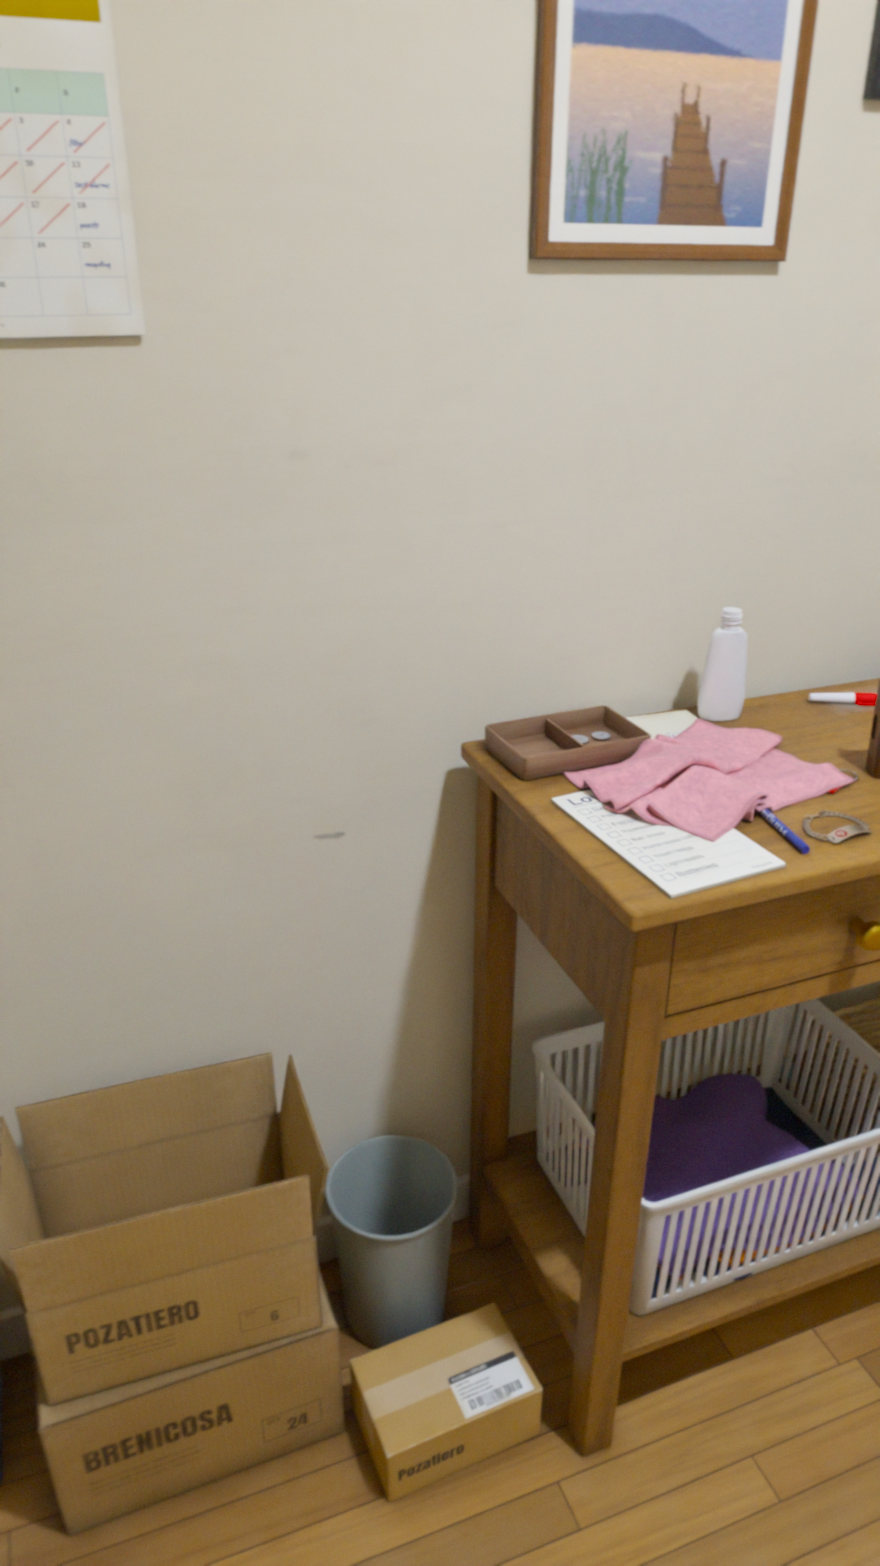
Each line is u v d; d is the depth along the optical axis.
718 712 1.245
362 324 0.996
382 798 1.223
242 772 1.145
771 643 1.336
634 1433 1.274
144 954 1.195
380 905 1.286
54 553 0.982
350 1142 1.433
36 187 0.852
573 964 1.067
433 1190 1.403
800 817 1.029
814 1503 1.199
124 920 1.168
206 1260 1.082
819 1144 1.462
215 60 0.866
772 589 1.301
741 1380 1.336
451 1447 1.205
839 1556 1.148
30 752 1.052
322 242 0.954
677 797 1.024
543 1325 1.408
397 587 1.120
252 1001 1.276
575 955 1.059
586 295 1.062
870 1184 1.285
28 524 0.963
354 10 0.887
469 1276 1.478
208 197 0.906
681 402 1.150
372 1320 1.343
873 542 1.327
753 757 1.136
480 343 1.044
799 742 1.195
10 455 0.934
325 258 0.960
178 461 0.988
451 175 0.969
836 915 1.004
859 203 1.128
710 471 1.199
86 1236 1.013
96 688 1.049
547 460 1.122
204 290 0.935
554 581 1.186
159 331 0.936
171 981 1.223
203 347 0.955
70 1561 1.145
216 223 0.917
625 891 0.905
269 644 1.095
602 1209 1.074
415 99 0.932
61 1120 1.187
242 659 1.092
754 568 1.278
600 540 1.185
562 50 0.952
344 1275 1.343
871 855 0.961
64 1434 1.095
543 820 1.024
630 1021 0.956
